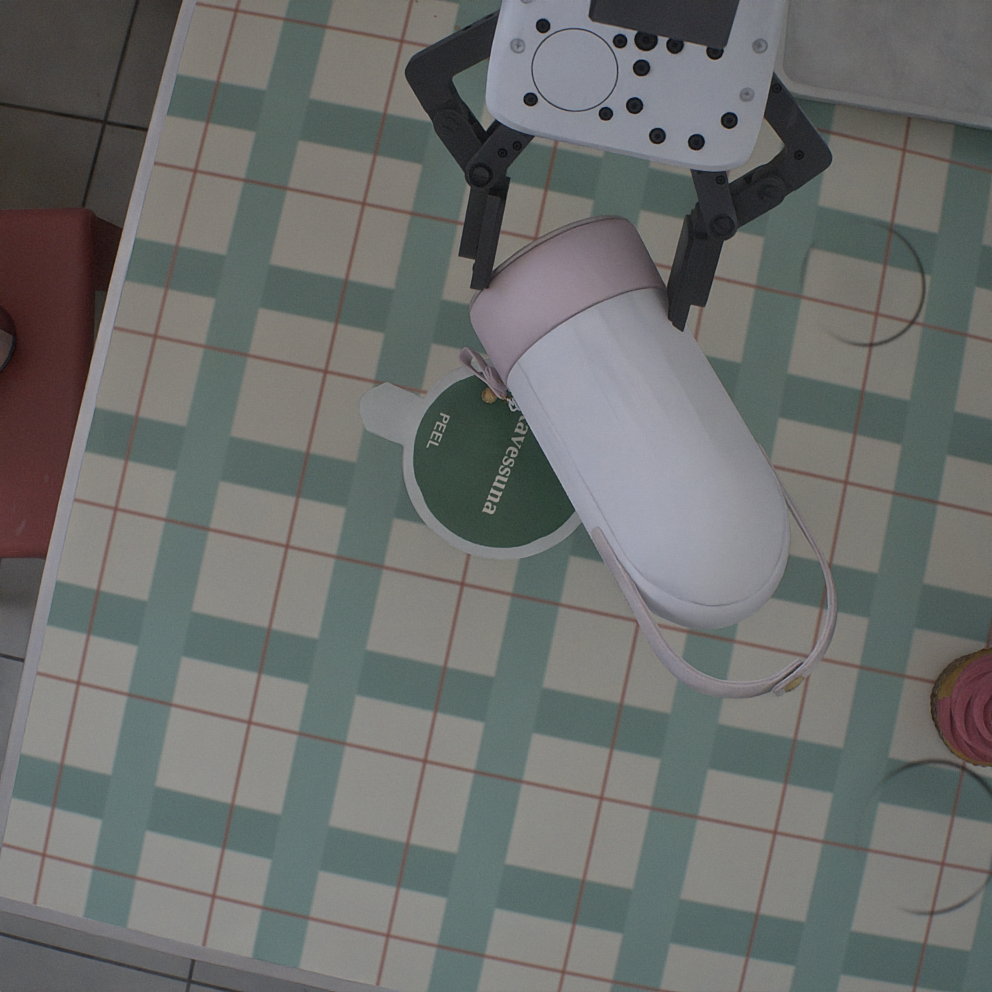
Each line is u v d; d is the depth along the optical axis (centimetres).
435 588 79.4
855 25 81.2
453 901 78.2
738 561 52.2
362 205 80.8
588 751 78.8
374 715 78.9
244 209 80.8
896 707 79.0
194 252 80.6
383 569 79.4
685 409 53.1
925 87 81.0
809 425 80.0
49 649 79.1
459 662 79.1
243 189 80.9
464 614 79.3
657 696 79.0
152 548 79.5
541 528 69.0
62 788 78.6
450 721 78.9
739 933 78.1
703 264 54.4
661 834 78.5
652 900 78.2
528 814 78.5
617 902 78.2
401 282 80.5
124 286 80.5
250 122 81.1
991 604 79.4
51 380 110.3
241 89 81.3
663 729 78.9
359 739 78.8
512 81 50.1
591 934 78.1
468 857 78.4
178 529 79.6
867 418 80.1
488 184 53.0
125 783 78.6
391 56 81.4
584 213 80.8
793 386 80.2
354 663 79.1
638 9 40.8
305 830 78.4
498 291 55.4
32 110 156.6
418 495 69.1
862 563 79.5
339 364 80.2
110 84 156.8
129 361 80.2
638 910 78.2
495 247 54.0
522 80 50.0
